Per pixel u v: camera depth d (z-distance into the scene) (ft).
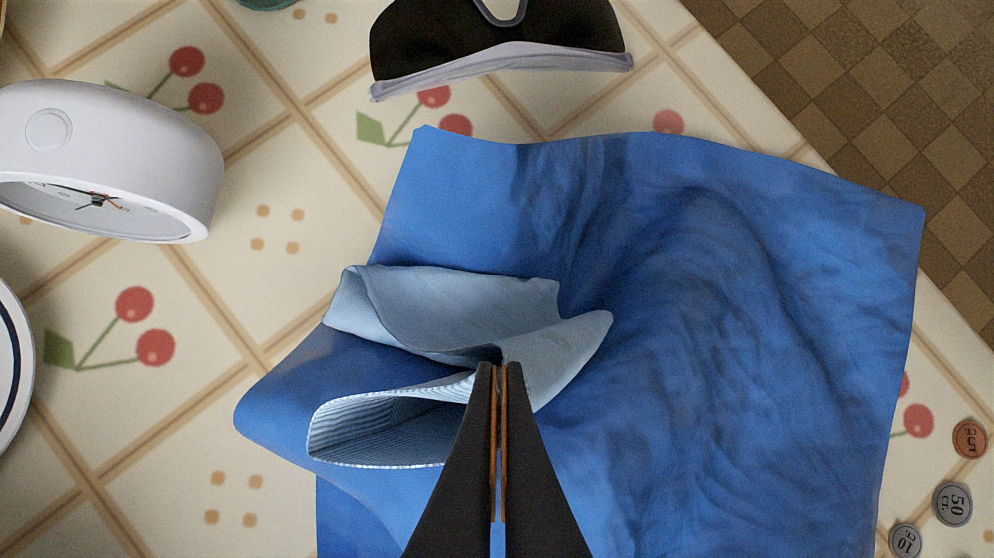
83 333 1.046
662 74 1.256
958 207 4.087
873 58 4.246
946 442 1.166
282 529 1.019
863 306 1.164
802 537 0.983
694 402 0.930
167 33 1.166
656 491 0.884
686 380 0.921
